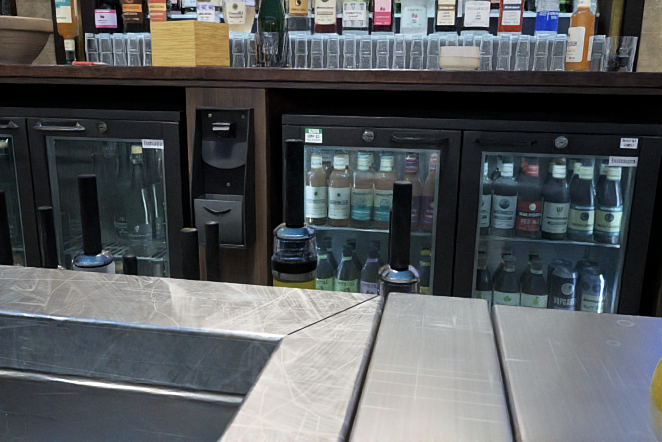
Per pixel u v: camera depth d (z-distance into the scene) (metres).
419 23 1.863
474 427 0.187
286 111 1.709
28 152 1.662
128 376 0.270
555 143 1.396
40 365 0.278
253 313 0.276
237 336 0.256
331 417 0.194
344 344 0.246
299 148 0.388
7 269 0.332
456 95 2.137
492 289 1.669
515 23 1.813
